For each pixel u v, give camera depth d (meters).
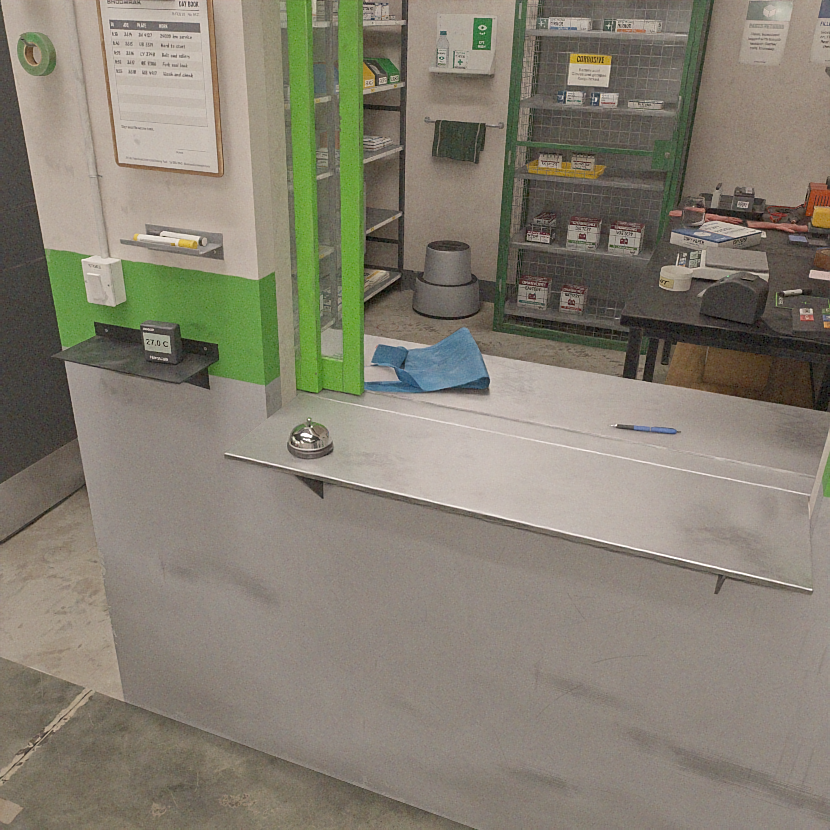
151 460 1.815
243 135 1.411
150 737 2.125
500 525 1.541
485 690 1.724
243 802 1.960
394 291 5.465
